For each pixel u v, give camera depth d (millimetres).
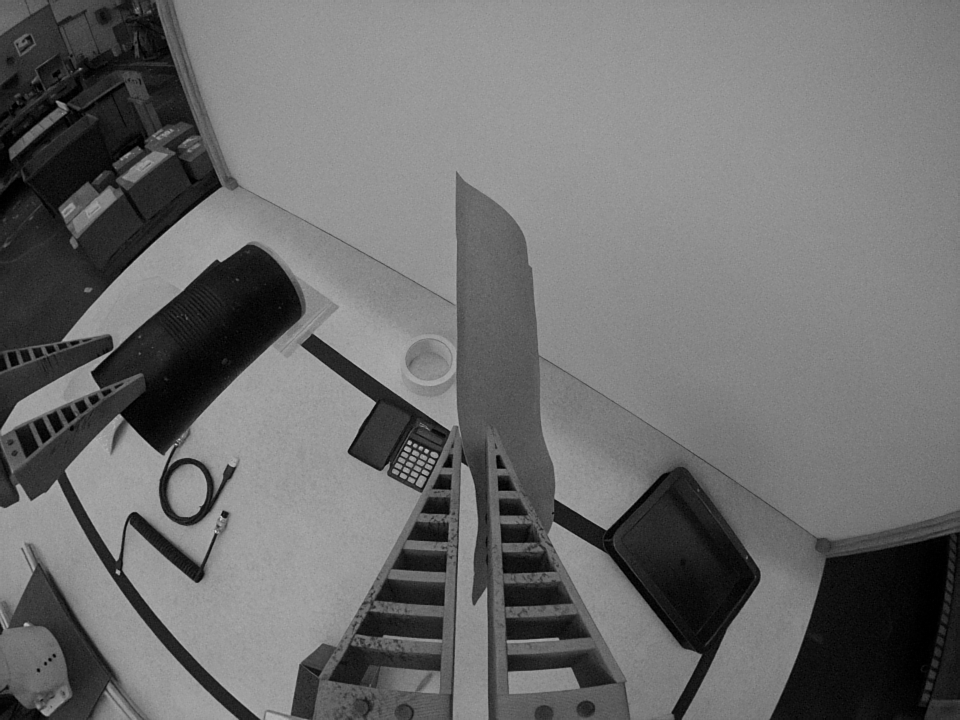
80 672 293
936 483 267
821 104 172
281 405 628
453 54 339
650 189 348
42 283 1679
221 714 361
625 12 218
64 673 273
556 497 598
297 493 563
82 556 429
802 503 532
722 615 468
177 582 458
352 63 409
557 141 368
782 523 586
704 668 454
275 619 462
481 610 506
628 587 531
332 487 574
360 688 69
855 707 807
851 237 228
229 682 394
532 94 337
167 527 498
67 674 279
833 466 423
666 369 538
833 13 108
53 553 411
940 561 1184
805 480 489
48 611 328
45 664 245
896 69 100
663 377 555
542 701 67
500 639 83
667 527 567
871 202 191
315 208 768
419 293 762
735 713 399
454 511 123
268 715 64
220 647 421
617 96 289
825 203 228
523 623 93
